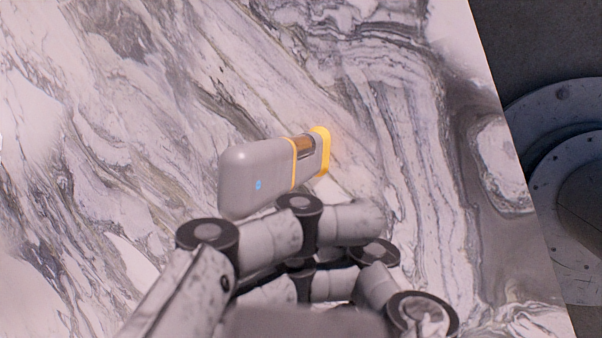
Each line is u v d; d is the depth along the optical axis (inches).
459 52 9.63
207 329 3.05
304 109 10.70
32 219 13.35
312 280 4.77
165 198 12.03
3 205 13.58
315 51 10.46
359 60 10.22
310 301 4.85
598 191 26.27
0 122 13.22
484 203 9.88
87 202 12.74
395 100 10.11
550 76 35.98
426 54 9.82
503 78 36.92
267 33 10.72
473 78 9.62
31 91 12.78
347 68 10.31
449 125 9.87
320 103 10.58
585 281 35.49
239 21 10.86
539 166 31.99
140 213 12.31
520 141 35.49
